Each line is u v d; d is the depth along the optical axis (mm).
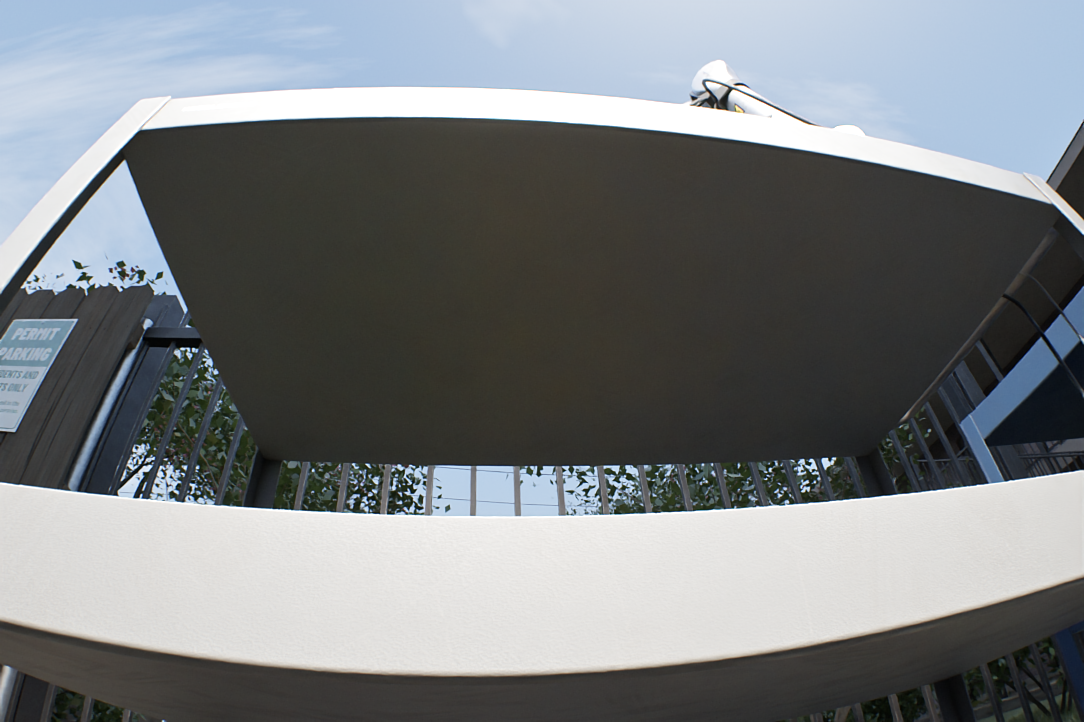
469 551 171
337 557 164
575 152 391
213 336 504
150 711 309
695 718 312
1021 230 452
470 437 657
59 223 290
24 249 240
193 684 169
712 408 643
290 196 399
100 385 1374
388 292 481
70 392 1343
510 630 156
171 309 1798
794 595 168
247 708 220
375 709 195
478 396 599
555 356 558
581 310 512
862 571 175
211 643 140
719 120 406
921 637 179
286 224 417
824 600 168
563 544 176
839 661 187
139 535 158
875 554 180
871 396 651
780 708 352
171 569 152
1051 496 200
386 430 638
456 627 155
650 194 421
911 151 434
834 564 176
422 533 173
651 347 556
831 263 481
